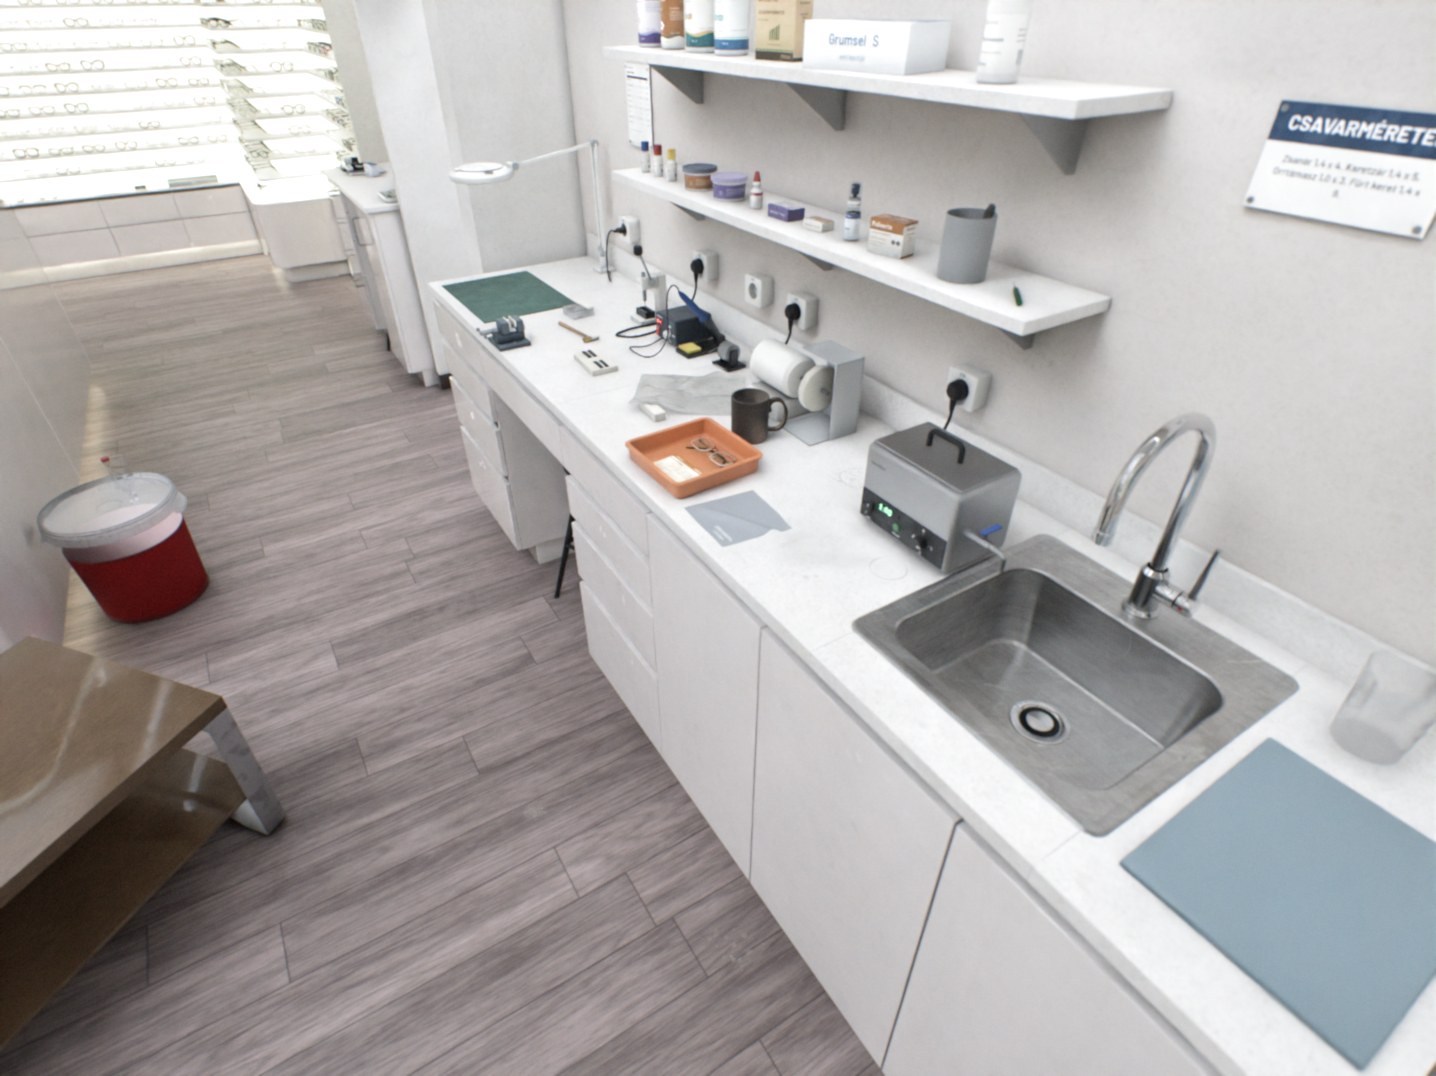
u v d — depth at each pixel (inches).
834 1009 61.43
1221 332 42.25
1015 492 49.00
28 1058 58.98
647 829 74.72
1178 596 44.35
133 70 205.78
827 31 50.48
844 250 55.61
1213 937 30.54
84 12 200.06
